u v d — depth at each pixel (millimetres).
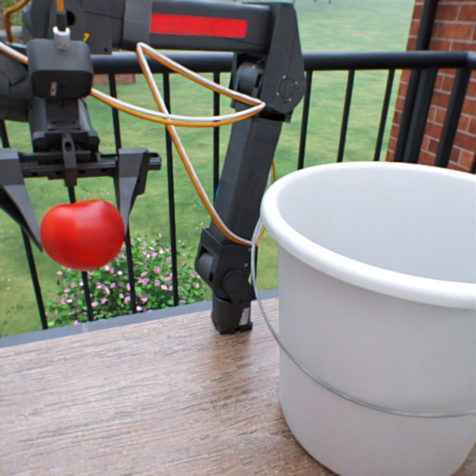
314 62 1046
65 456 501
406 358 364
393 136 2573
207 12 470
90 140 404
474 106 2012
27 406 563
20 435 525
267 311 750
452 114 1238
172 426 540
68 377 608
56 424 539
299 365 437
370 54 1085
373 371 384
